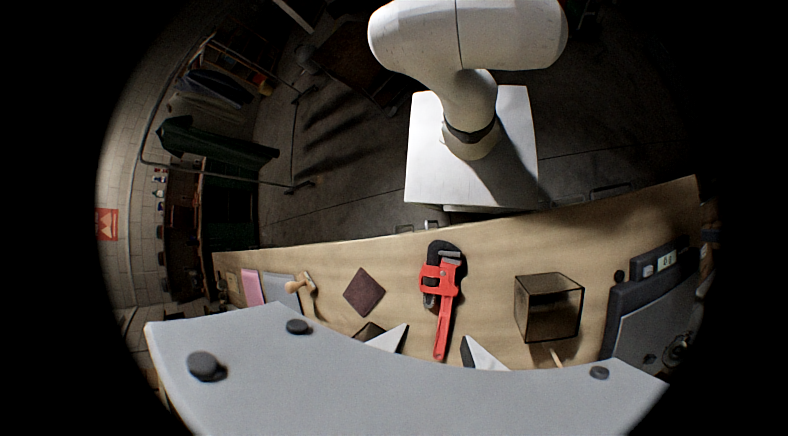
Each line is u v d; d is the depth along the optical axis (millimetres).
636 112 595
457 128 325
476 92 225
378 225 1349
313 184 1616
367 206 1395
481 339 246
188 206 1401
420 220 1230
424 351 280
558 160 904
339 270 358
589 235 195
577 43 753
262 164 1307
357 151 1468
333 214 1529
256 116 2591
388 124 1370
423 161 500
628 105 626
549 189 926
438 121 488
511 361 221
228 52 1476
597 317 171
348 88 1590
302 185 1571
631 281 140
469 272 263
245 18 1642
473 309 256
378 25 134
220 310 746
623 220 169
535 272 225
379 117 1409
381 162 1370
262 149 1085
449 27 115
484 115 265
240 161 1125
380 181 1363
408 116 1308
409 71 189
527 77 969
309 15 985
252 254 538
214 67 1475
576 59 786
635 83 544
